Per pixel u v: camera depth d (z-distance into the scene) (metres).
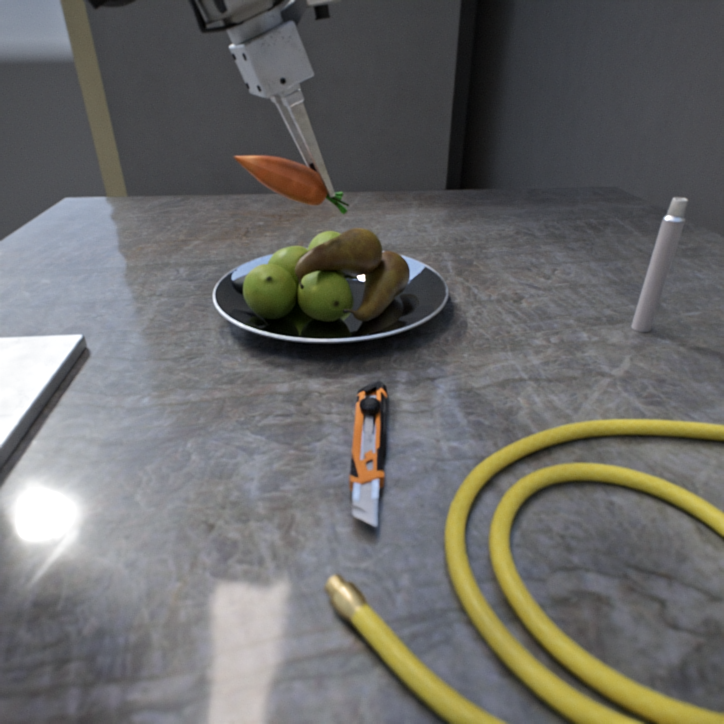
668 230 0.593
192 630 0.323
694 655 0.311
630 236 0.979
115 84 2.480
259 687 0.294
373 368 0.581
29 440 0.475
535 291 0.762
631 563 0.365
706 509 0.391
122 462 0.451
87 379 0.560
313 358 0.599
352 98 2.602
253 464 0.449
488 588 0.348
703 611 0.335
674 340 0.639
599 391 0.545
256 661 0.307
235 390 0.544
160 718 0.281
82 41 2.516
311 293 0.634
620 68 1.695
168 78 2.487
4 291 0.755
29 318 0.682
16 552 0.371
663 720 0.272
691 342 0.634
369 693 0.292
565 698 0.278
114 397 0.532
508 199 1.206
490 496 0.418
